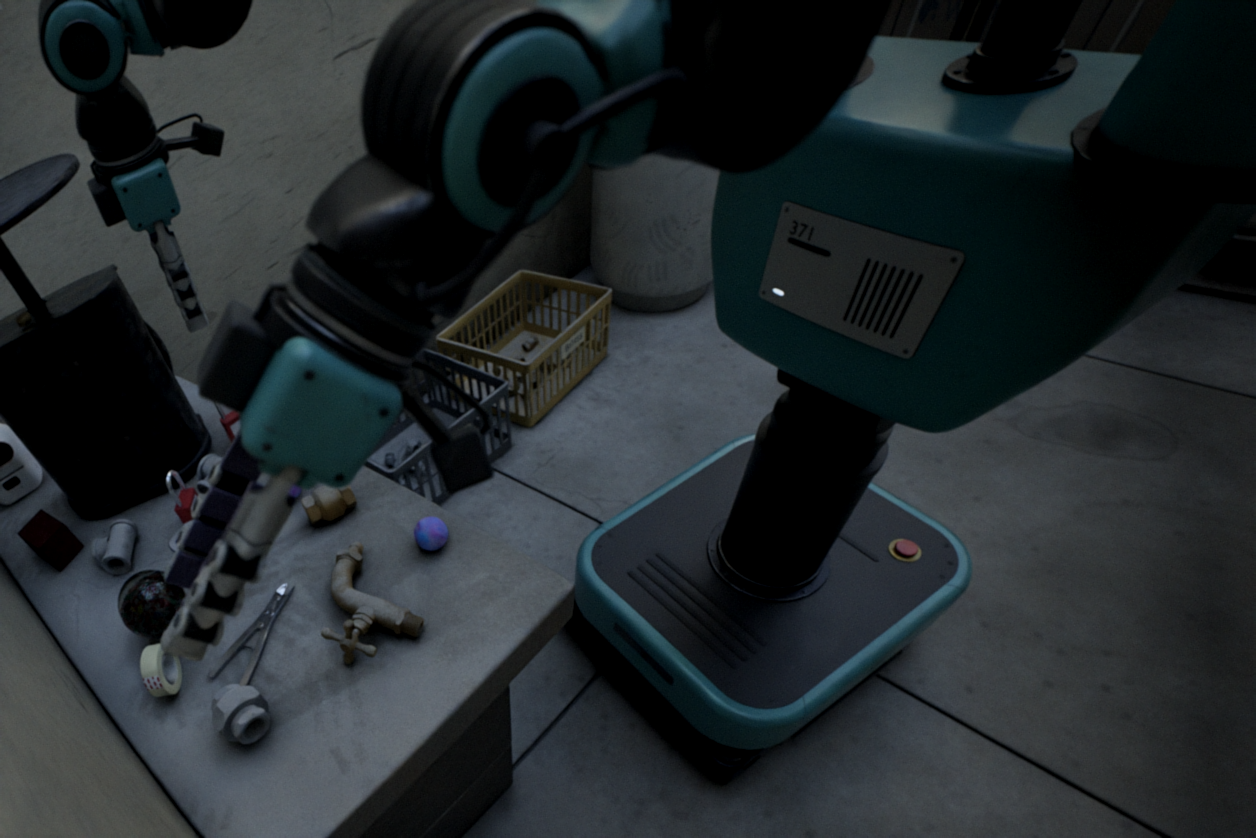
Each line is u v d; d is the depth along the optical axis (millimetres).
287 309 222
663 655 899
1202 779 740
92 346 645
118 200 504
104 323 636
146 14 376
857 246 465
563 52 151
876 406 538
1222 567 856
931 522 847
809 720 847
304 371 215
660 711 991
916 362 482
